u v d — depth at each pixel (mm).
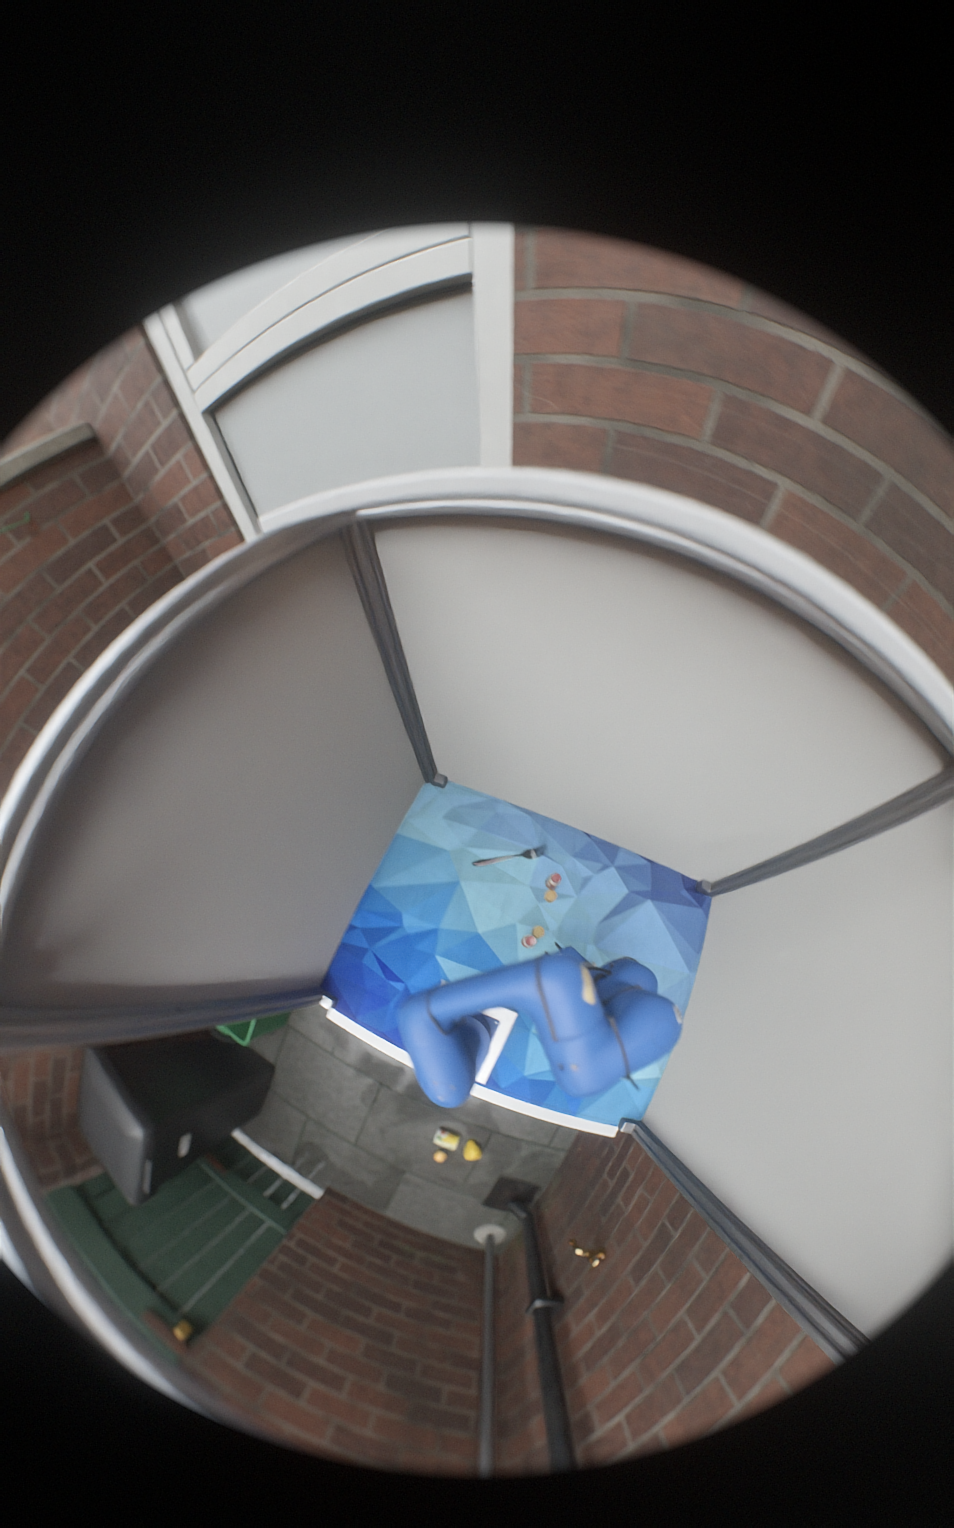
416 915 675
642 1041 239
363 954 646
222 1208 490
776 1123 200
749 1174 180
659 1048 236
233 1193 591
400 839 742
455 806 768
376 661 411
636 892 672
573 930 650
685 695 291
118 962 165
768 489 105
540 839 728
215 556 390
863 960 194
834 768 226
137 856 178
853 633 101
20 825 62
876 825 207
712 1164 245
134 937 184
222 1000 323
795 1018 271
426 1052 322
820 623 115
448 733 596
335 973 631
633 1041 241
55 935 100
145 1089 475
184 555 372
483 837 735
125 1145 289
